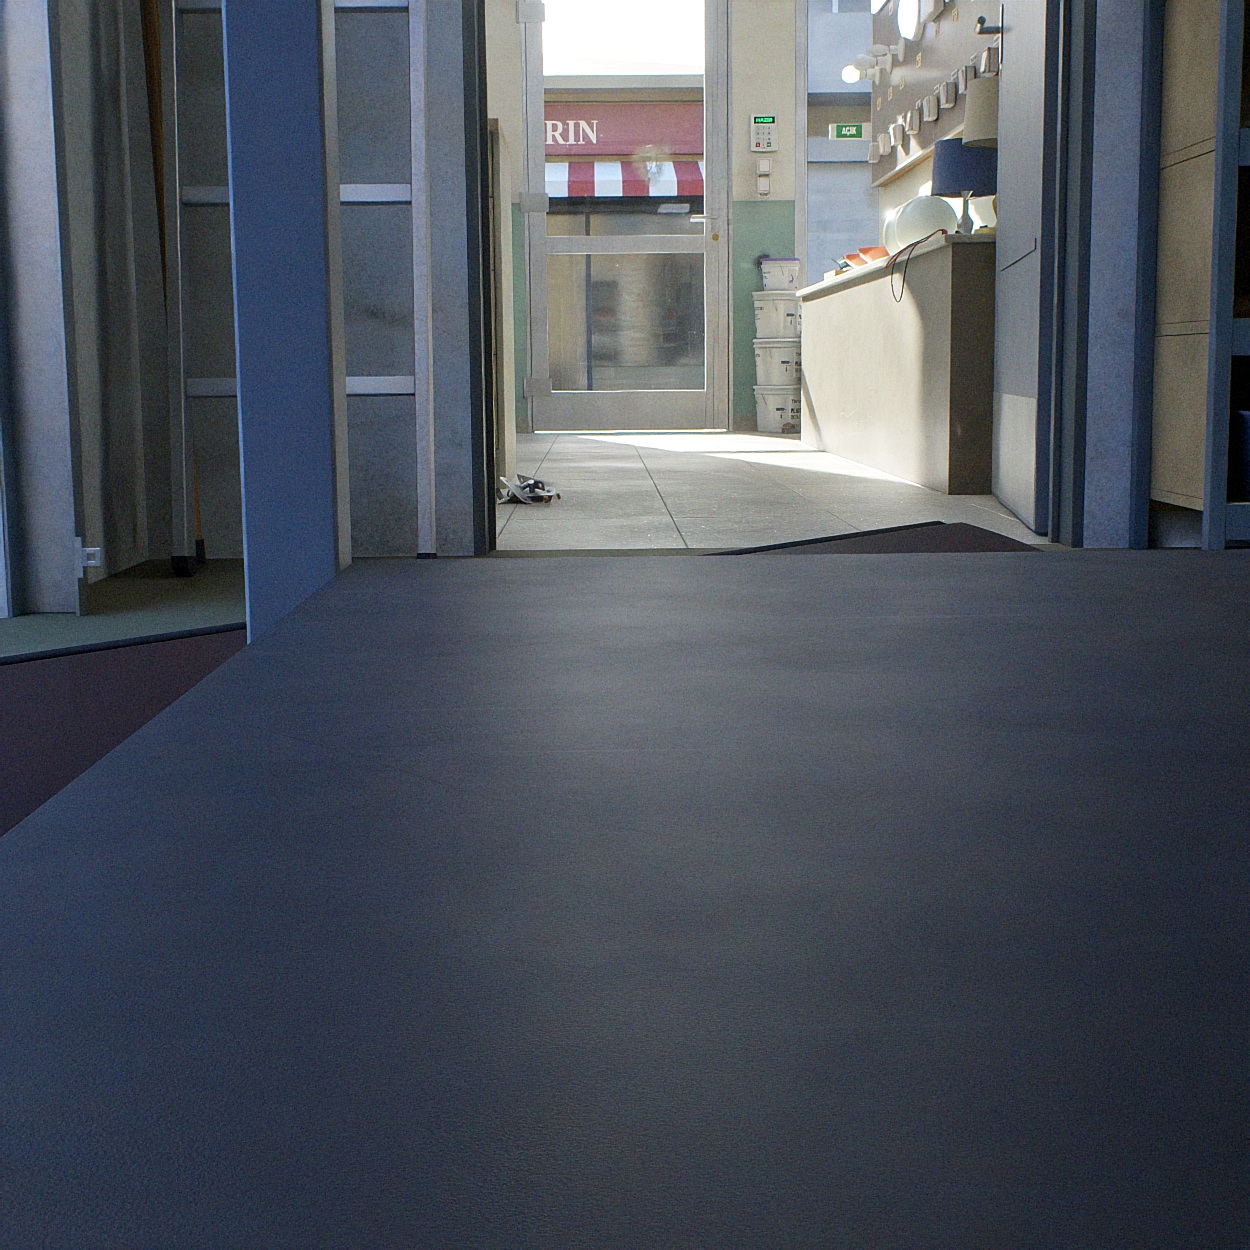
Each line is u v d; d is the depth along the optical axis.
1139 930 0.214
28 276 2.202
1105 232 2.864
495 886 0.235
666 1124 0.160
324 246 0.603
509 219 4.935
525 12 8.432
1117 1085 0.168
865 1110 0.163
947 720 0.342
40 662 0.710
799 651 0.428
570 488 4.570
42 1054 0.178
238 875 0.241
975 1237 0.139
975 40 5.067
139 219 2.834
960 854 0.248
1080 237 2.865
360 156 2.826
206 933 0.216
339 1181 0.150
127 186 2.807
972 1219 0.142
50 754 0.644
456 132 2.824
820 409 6.547
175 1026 0.186
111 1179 0.150
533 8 8.430
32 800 0.611
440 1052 0.178
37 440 2.230
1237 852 0.248
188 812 0.276
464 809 0.276
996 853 0.248
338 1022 0.186
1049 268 3.069
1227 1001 0.190
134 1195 0.147
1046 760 0.307
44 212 2.192
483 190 2.919
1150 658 0.412
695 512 3.752
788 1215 0.143
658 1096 0.166
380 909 0.225
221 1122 0.162
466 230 2.845
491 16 8.435
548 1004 0.191
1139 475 2.883
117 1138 0.158
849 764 0.305
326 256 0.604
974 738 0.325
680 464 5.689
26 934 0.217
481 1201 0.146
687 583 0.567
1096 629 0.459
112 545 2.694
